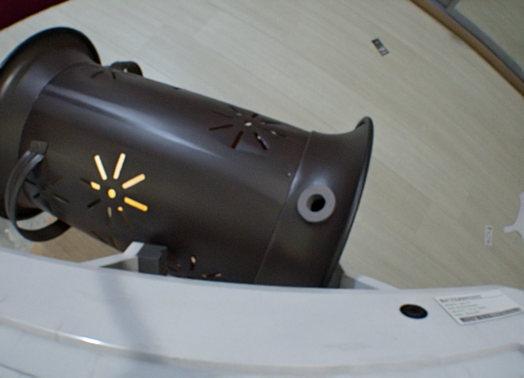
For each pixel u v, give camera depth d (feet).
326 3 4.741
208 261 0.470
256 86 4.337
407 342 0.237
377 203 4.183
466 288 0.334
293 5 4.670
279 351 0.224
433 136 4.458
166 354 0.205
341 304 0.294
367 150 0.428
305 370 0.211
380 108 4.451
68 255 1.505
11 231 3.659
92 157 0.465
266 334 0.243
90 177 0.468
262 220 0.446
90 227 0.514
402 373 0.211
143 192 0.460
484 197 4.367
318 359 0.217
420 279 4.044
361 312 0.282
